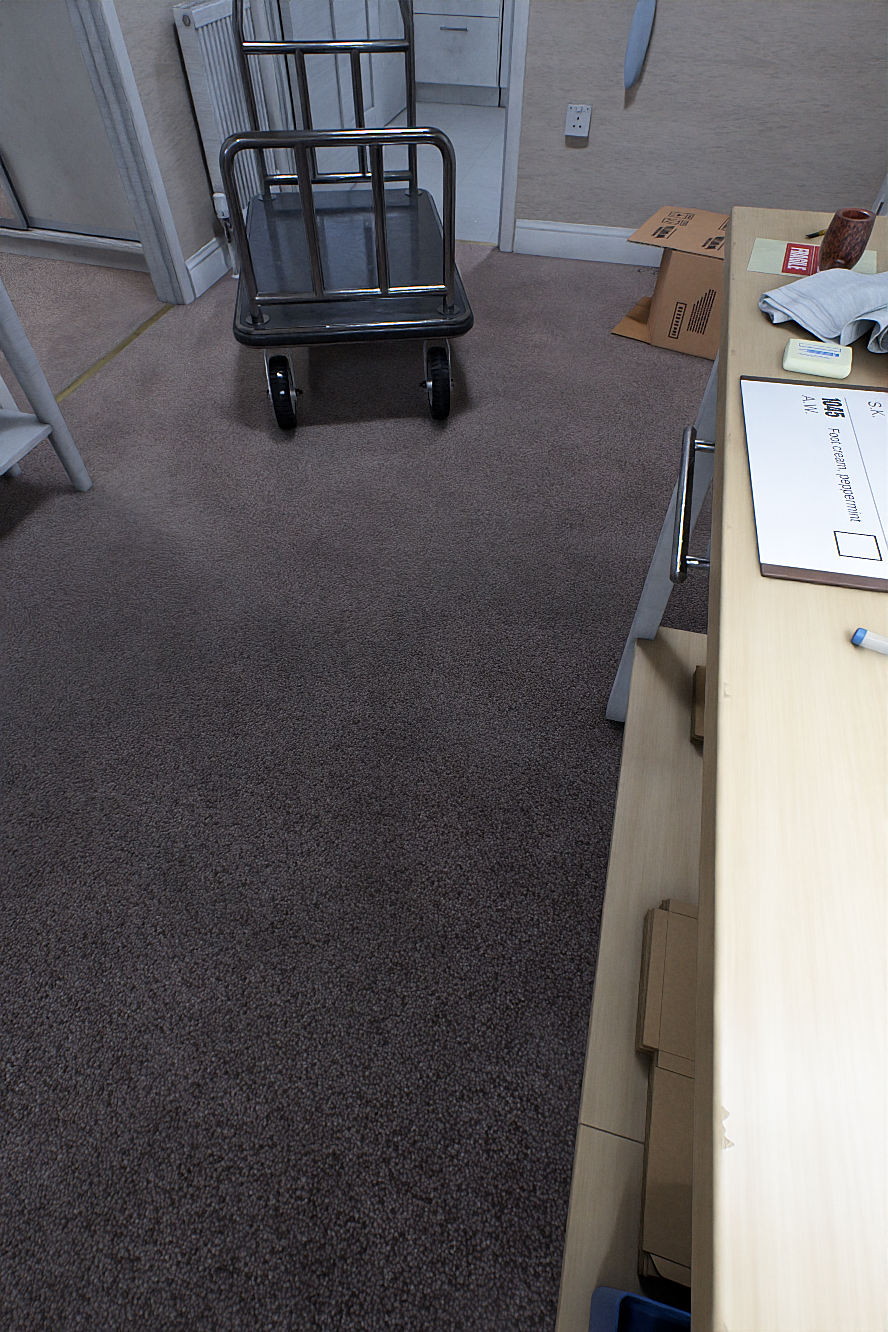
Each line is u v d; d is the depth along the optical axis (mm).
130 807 1280
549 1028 1045
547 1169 938
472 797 1293
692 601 1626
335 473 1950
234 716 1412
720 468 474
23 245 2872
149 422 2112
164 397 2205
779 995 252
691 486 571
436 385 1981
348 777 1320
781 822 295
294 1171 936
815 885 278
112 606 1612
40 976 1094
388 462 1985
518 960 1107
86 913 1156
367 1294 861
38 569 1691
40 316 2552
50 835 1245
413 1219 905
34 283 2730
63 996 1075
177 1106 983
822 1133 226
